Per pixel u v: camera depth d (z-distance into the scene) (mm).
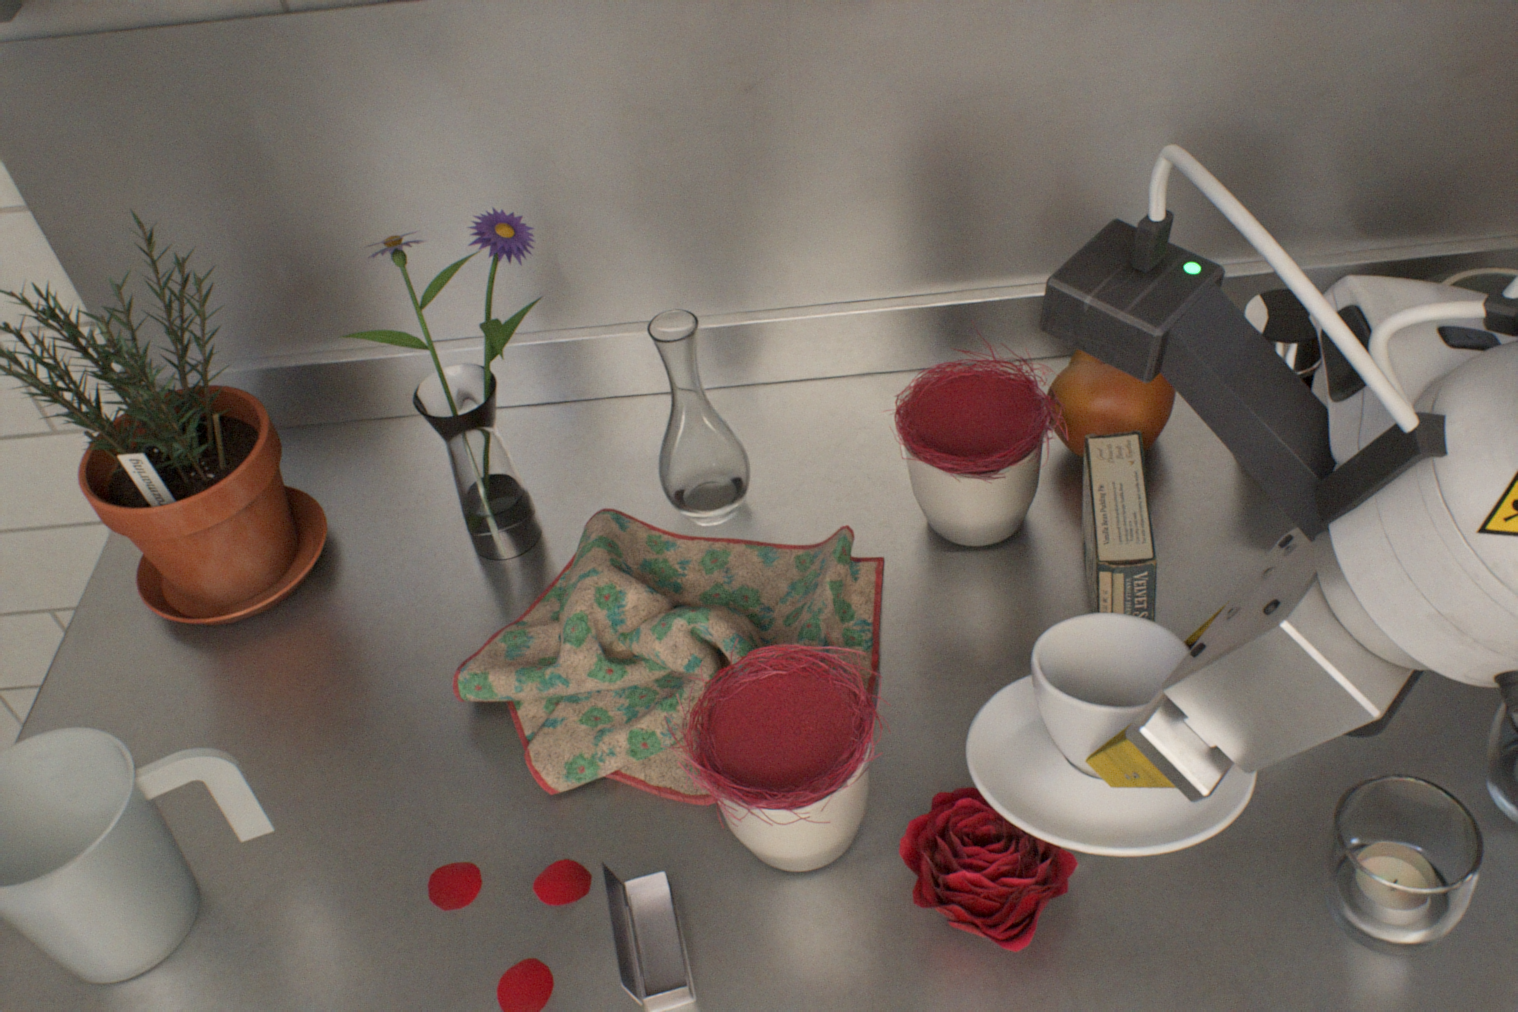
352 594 1015
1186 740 524
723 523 1022
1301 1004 739
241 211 1028
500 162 1001
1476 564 402
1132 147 995
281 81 960
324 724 938
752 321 1081
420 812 881
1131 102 971
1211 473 1001
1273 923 770
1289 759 838
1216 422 475
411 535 1050
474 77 957
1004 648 916
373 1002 799
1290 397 472
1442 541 408
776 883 820
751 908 811
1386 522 425
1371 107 975
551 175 1008
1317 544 476
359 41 940
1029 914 782
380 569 1029
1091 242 488
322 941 828
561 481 1071
